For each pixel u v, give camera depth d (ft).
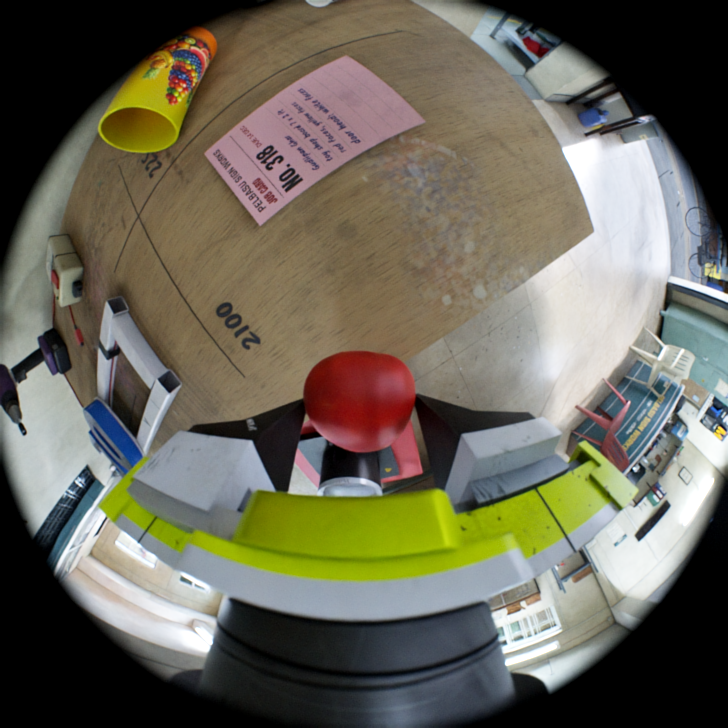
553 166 0.265
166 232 0.333
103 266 0.308
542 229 0.374
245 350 0.515
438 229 0.399
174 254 0.369
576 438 4.681
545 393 3.951
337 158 0.309
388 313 0.489
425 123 0.262
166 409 0.579
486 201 0.358
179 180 0.267
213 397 0.584
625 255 2.159
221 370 0.540
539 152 0.252
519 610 3.159
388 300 0.475
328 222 0.388
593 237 2.178
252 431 0.206
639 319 2.989
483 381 3.654
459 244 0.414
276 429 0.239
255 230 0.380
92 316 0.380
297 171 0.320
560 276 2.683
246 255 0.405
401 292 0.467
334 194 0.358
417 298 0.474
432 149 0.301
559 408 4.282
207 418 0.628
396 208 0.378
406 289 0.464
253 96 0.178
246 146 0.263
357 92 0.201
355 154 0.304
